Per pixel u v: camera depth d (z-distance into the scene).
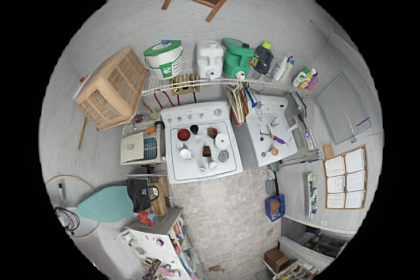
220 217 1.397
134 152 0.839
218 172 0.826
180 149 0.866
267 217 1.398
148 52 0.301
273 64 0.656
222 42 0.417
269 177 1.704
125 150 0.831
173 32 0.336
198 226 1.303
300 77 0.518
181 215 1.293
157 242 0.452
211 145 0.903
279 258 0.626
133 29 0.191
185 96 0.975
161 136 1.055
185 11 0.207
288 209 1.158
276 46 0.455
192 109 0.847
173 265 0.365
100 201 0.330
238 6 0.182
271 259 0.697
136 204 0.658
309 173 0.847
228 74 0.507
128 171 0.970
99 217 0.230
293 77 0.723
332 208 0.311
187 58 0.567
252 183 1.650
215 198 1.522
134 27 0.182
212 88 0.941
